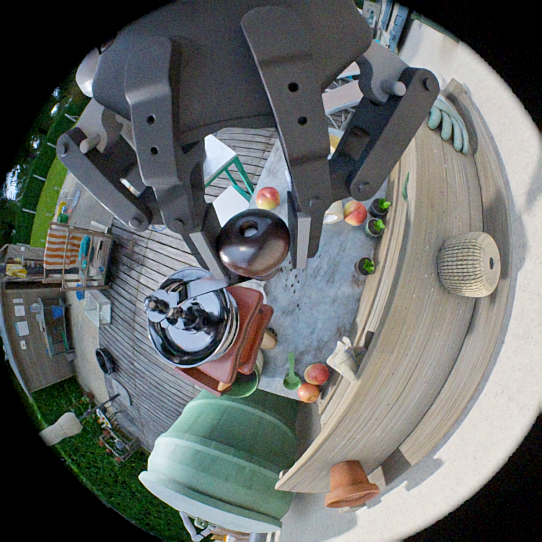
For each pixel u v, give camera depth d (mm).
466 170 161
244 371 234
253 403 559
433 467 79
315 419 659
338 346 422
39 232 2334
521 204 74
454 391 134
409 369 171
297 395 579
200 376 208
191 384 1513
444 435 102
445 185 167
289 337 584
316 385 539
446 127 142
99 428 1344
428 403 165
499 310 107
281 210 589
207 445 307
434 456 97
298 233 72
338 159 59
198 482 182
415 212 172
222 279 109
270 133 1473
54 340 1340
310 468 177
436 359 167
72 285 1760
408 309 173
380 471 150
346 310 570
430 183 170
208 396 566
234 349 169
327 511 152
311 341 578
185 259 1519
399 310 174
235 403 535
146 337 1567
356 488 101
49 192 2266
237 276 110
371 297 483
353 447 173
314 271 580
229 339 169
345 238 572
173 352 140
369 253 566
